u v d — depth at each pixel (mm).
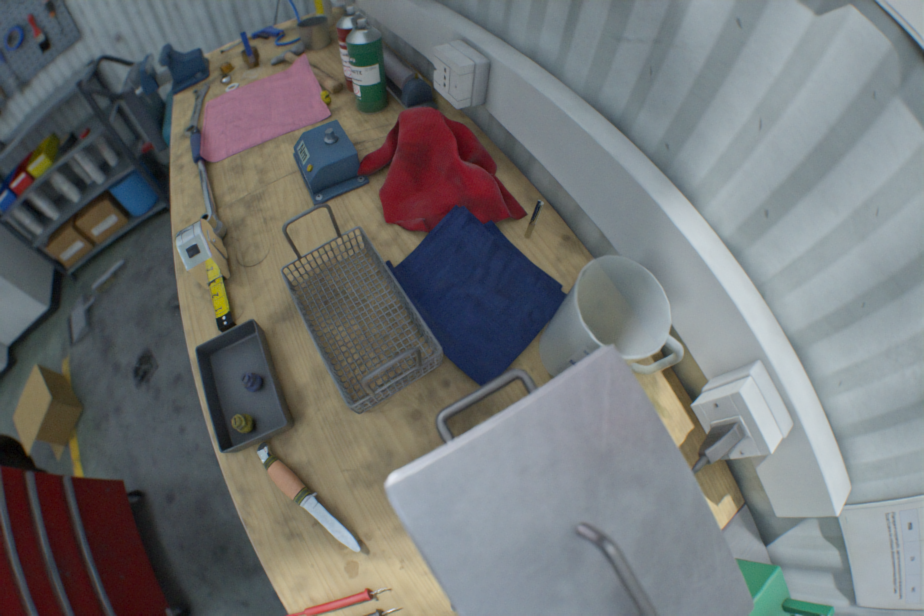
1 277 870
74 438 1072
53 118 879
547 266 502
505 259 498
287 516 353
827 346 210
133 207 1427
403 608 314
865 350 167
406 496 191
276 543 337
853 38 80
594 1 274
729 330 281
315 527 350
